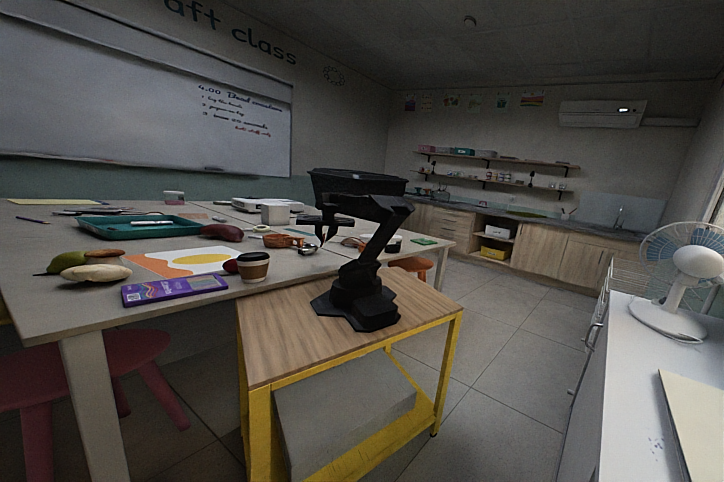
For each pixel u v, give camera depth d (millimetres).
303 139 2895
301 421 690
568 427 916
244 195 2582
